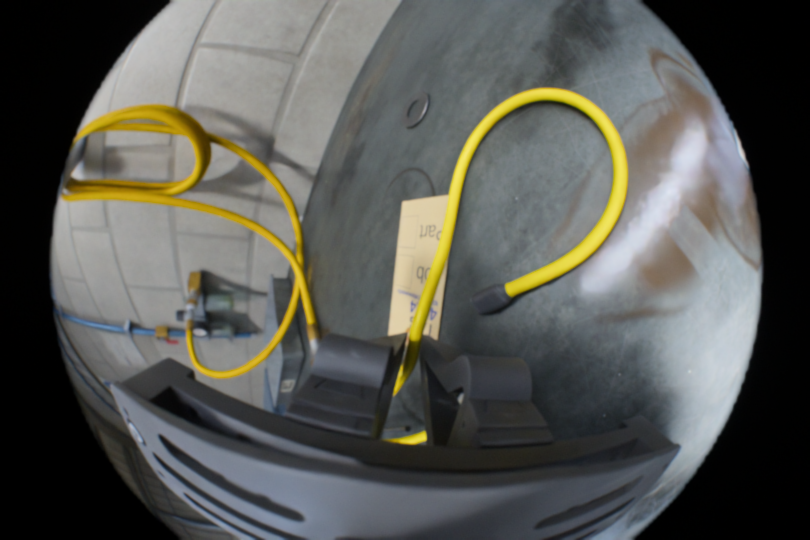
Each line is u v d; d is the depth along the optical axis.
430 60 0.196
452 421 0.089
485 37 0.141
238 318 0.689
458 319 0.162
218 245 0.489
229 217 0.356
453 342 0.164
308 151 0.439
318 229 0.415
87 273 0.272
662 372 0.062
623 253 0.084
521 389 0.061
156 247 0.398
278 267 0.620
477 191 0.154
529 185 0.124
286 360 0.442
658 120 0.061
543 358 0.113
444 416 0.090
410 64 0.224
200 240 0.455
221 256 0.513
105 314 0.381
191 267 0.487
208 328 0.585
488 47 0.140
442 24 0.182
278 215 0.512
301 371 0.494
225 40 0.210
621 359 0.080
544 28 0.100
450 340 0.166
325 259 0.375
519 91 0.125
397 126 0.235
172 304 0.525
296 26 0.251
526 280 0.114
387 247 0.235
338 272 0.329
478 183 0.153
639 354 0.074
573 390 0.097
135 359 0.563
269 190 0.460
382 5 0.268
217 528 1.283
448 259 0.171
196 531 0.916
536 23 0.103
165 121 0.190
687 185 0.055
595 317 0.094
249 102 0.318
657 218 0.070
